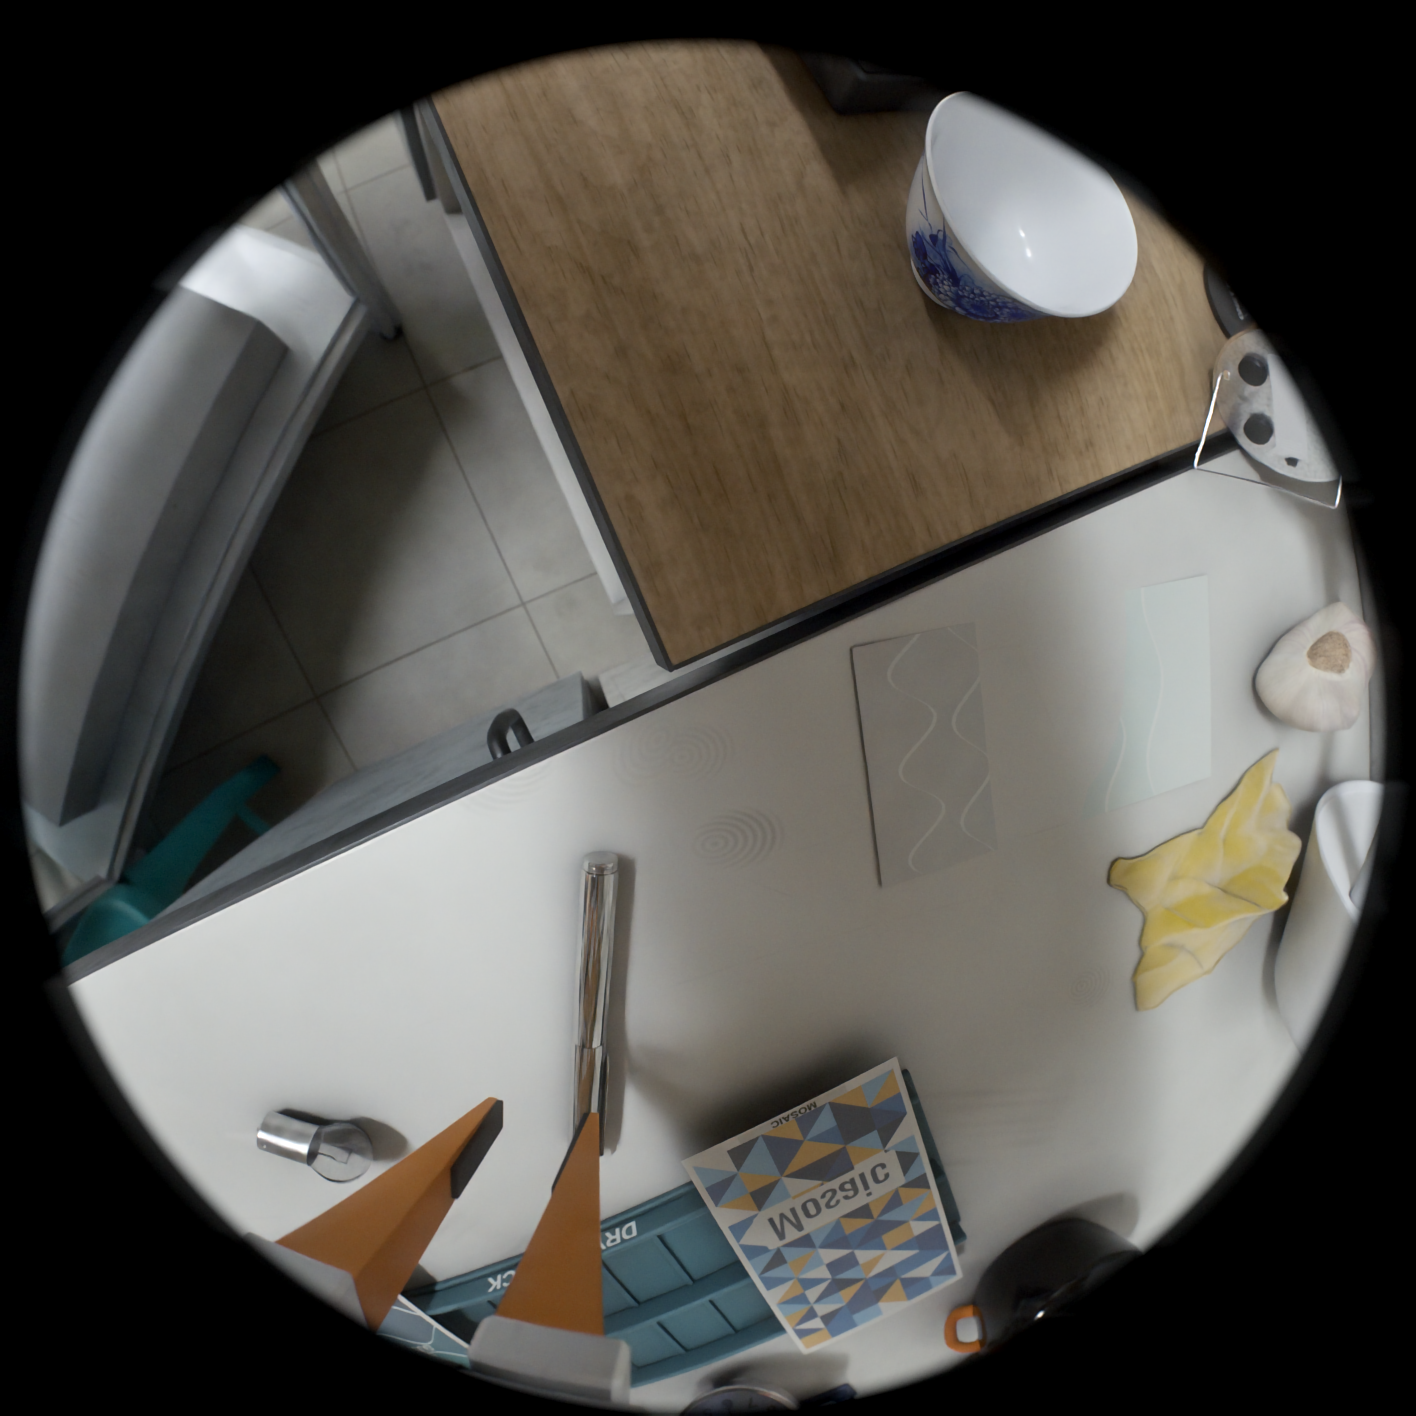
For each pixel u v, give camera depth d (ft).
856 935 0.808
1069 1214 1.062
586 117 0.558
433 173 2.315
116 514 2.197
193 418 2.208
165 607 2.595
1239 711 0.897
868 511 0.705
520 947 0.712
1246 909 0.869
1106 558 0.787
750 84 0.582
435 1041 0.711
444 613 3.345
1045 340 0.712
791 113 0.598
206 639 2.735
